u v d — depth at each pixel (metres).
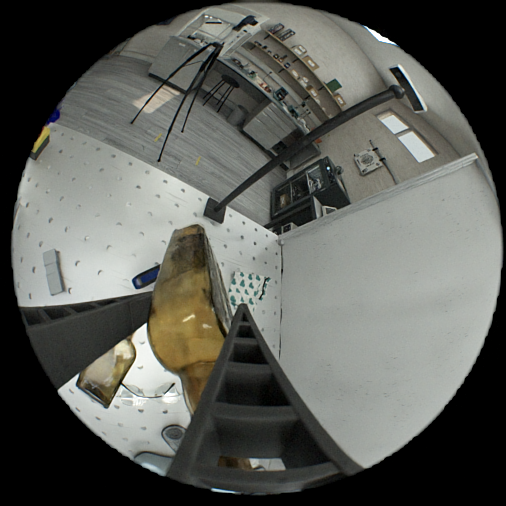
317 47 1.220
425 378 0.160
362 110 0.176
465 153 0.554
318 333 0.409
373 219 0.403
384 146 1.608
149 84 1.270
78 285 0.187
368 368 0.277
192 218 0.405
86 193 0.225
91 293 0.203
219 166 1.780
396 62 0.583
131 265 0.275
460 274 0.183
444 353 0.152
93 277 0.214
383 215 0.382
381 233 0.378
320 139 2.415
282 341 0.486
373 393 0.238
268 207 2.210
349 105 2.079
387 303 0.312
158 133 1.294
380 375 0.247
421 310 0.240
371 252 0.385
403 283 0.294
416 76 0.486
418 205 0.306
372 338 0.303
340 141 2.259
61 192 0.176
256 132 2.264
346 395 0.283
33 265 0.109
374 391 0.239
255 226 0.565
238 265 0.466
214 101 2.131
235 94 2.186
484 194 0.117
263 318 0.472
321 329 0.407
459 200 0.204
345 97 1.961
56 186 0.165
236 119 2.149
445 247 0.229
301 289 0.504
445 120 0.603
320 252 0.511
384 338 0.282
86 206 0.223
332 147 2.357
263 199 2.185
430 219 0.276
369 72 1.346
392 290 0.310
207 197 0.456
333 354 0.359
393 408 0.179
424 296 0.247
